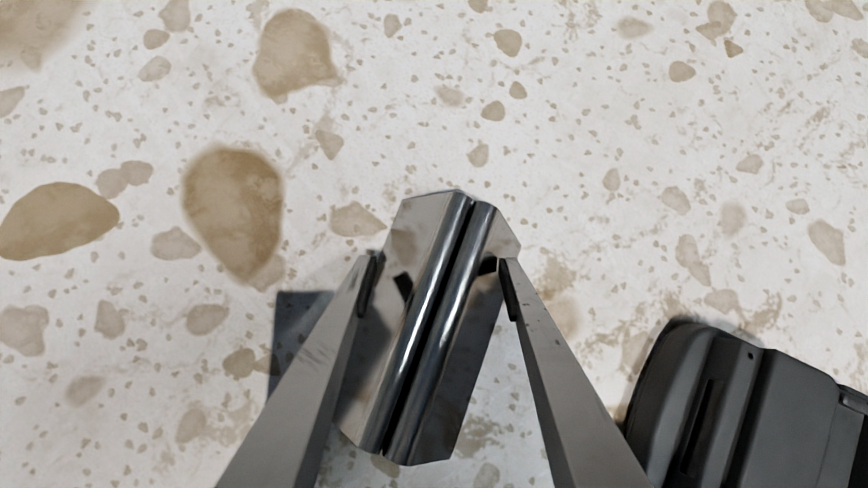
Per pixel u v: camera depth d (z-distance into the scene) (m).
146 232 0.180
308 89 0.196
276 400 0.099
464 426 0.174
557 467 0.091
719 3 0.219
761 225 0.198
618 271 0.190
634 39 0.212
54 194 0.181
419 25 0.206
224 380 0.171
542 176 0.196
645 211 0.195
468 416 0.175
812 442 0.148
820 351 0.189
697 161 0.202
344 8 0.205
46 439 0.164
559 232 0.191
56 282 0.174
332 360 0.112
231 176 0.187
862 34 0.220
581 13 0.213
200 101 0.192
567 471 0.084
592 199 0.195
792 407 0.150
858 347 0.190
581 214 0.193
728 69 0.212
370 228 0.186
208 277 0.178
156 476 0.164
